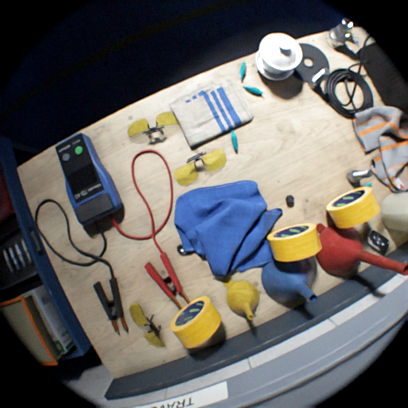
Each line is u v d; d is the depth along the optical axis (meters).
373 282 0.415
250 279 0.480
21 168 0.486
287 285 0.418
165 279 0.467
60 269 0.480
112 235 0.482
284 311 0.479
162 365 0.468
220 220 0.448
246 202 0.447
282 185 0.485
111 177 0.475
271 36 0.431
